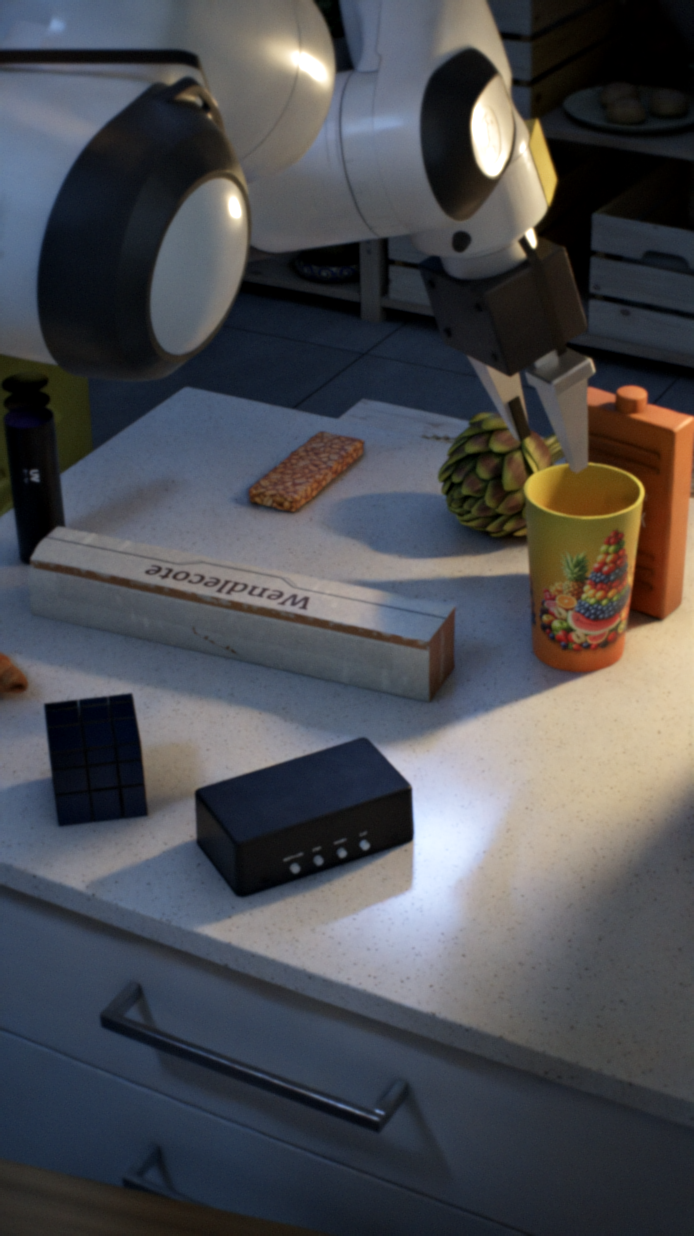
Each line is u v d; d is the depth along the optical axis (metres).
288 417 1.760
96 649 1.442
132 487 1.654
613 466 1.424
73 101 0.728
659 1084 1.059
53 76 0.743
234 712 1.370
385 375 3.951
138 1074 1.306
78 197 0.702
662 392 3.865
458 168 1.074
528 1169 1.166
